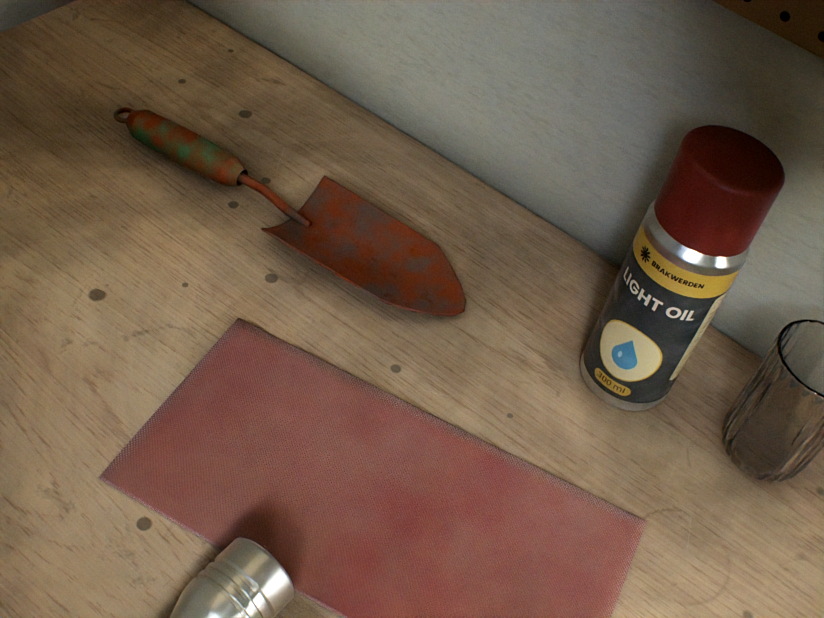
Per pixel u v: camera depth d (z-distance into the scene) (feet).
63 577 1.590
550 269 2.330
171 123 2.345
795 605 1.781
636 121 2.130
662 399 2.069
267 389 1.930
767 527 1.900
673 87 2.021
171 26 2.807
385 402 1.956
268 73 2.712
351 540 1.730
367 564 1.701
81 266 2.089
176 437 1.816
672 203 1.690
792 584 1.813
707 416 2.083
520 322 2.189
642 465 1.961
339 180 2.432
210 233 2.226
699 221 1.655
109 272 2.090
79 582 1.589
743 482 1.971
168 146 2.319
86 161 2.331
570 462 1.938
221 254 2.184
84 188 2.263
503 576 1.725
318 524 1.742
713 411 2.096
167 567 1.638
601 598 1.721
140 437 1.802
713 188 1.600
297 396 1.930
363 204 2.299
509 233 2.397
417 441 1.901
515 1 2.164
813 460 2.043
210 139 2.465
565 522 1.824
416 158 2.546
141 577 1.617
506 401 2.022
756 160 1.654
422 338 2.107
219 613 1.458
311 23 2.637
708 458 2.001
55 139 2.370
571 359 2.135
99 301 2.028
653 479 1.941
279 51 2.789
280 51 2.786
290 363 1.986
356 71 2.627
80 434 1.794
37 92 2.491
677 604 1.747
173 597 1.602
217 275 2.137
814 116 1.844
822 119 1.836
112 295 2.046
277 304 2.107
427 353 2.079
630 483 1.925
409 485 1.829
